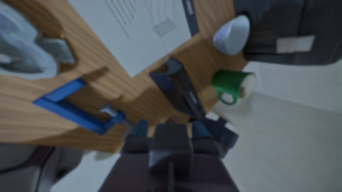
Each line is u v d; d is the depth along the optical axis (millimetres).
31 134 182
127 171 78
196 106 230
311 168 651
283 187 662
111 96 217
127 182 71
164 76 195
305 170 656
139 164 83
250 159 781
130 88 231
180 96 216
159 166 73
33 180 181
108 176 76
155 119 295
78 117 182
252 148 804
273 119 829
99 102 210
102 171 427
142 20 199
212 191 70
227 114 1032
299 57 299
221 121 293
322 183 618
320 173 633
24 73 150
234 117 982
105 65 195
